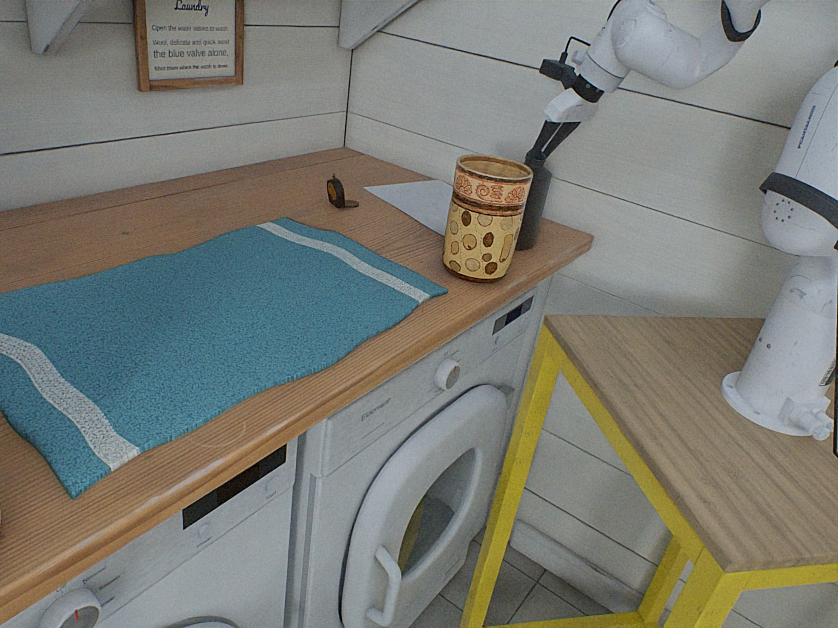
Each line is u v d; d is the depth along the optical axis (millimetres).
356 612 1055
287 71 1413
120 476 588
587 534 1583
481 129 1407
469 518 1340
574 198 1330
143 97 1167
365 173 1479
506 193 965
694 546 646
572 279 1391
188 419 657
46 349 730
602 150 1262
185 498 601
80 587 601
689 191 1189
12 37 962
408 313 921
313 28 1425
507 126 1367
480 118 1400
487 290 1030
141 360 737
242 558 816
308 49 1437
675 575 1352
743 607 1392
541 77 1289
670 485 682
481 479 1298
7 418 625
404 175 1506
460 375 1101
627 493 1478
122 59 1109
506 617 1542
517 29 1289
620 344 930
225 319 838
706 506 656
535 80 1299
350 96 1596
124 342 763
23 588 489
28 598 497
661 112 1175
